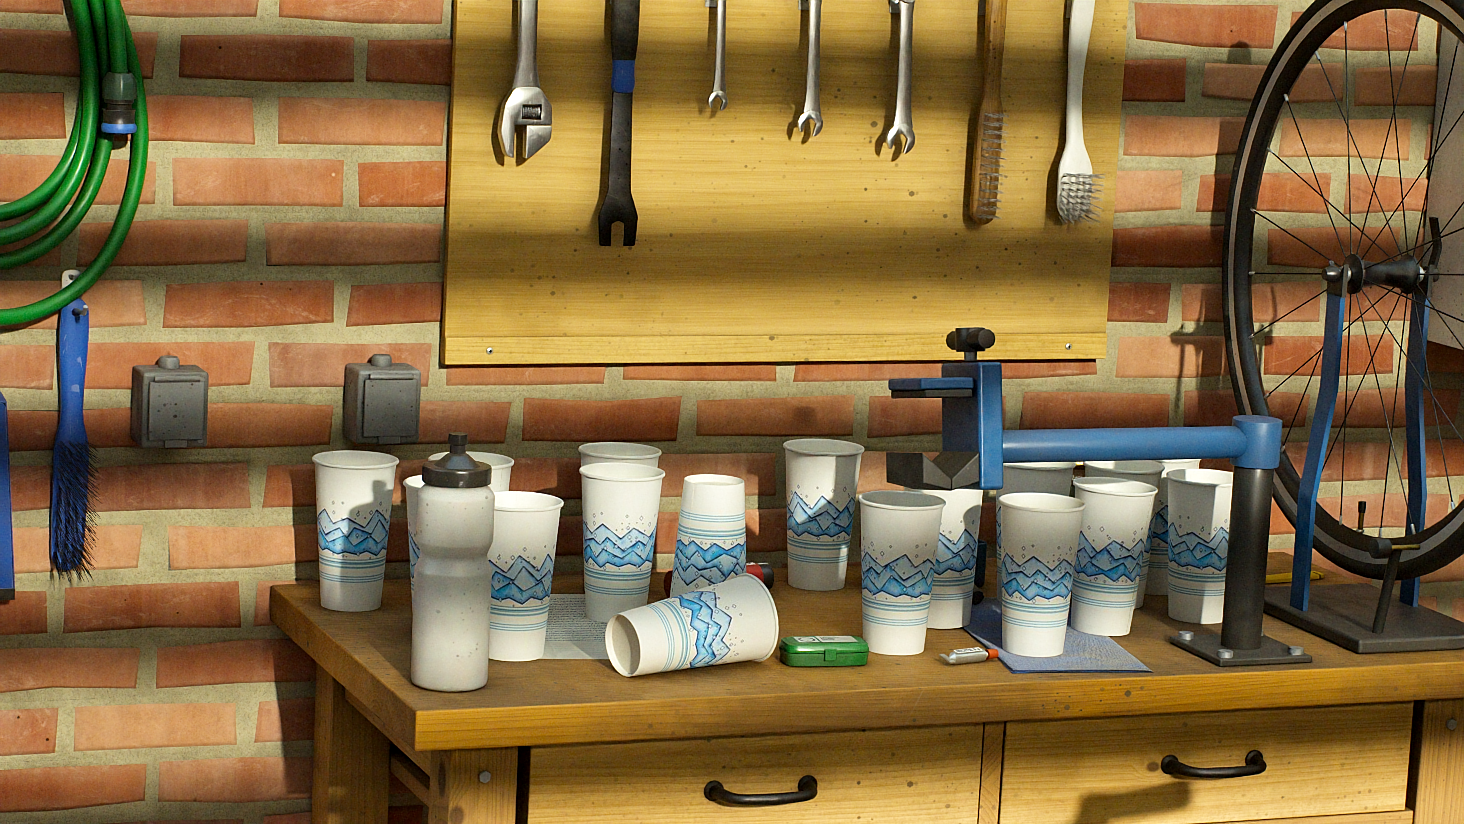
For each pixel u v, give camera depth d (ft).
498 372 12.637
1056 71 13.175
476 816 11.085
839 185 12.929
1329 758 12.233
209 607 12.384
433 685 11.024
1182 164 13.521
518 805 11.266
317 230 12.299
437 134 12.394
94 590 12.223
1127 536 12.206
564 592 12.550
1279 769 12.165
